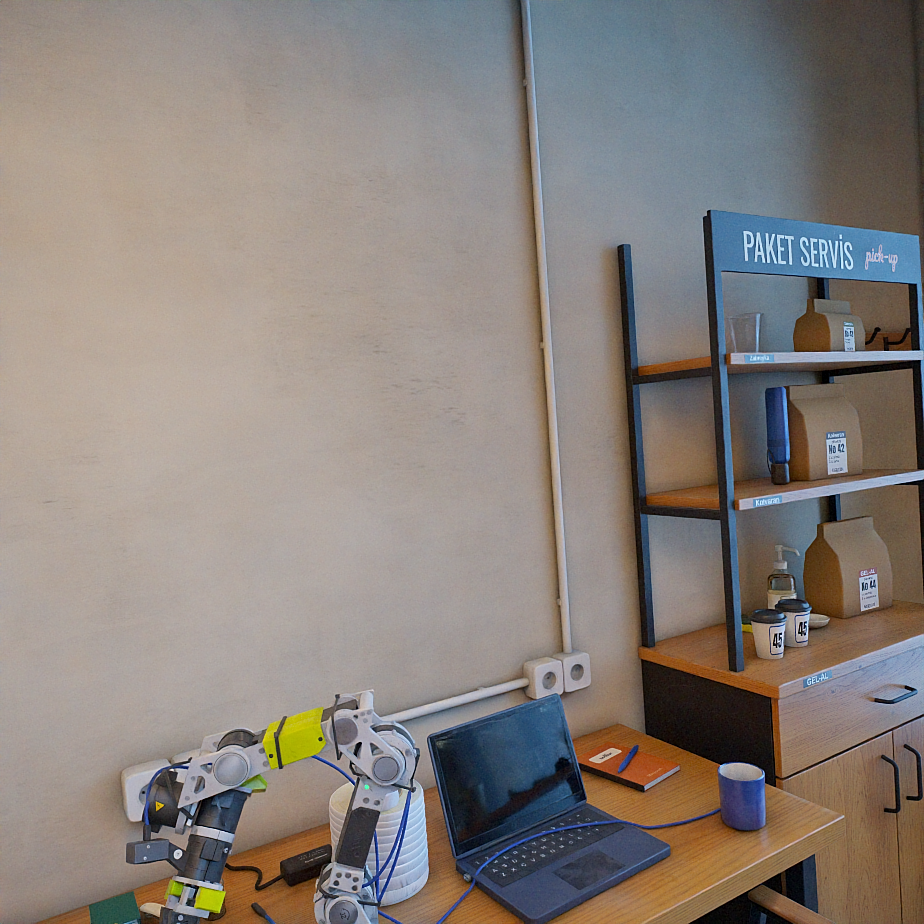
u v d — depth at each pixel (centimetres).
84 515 132.1
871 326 252.0
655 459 201.6
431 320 167.4
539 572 182.0
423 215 166.5
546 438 183.3
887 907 184.7
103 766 133.4
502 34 177.4
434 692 167.2
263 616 148.0
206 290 142.9
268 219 149.0
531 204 181.4
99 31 133.8
